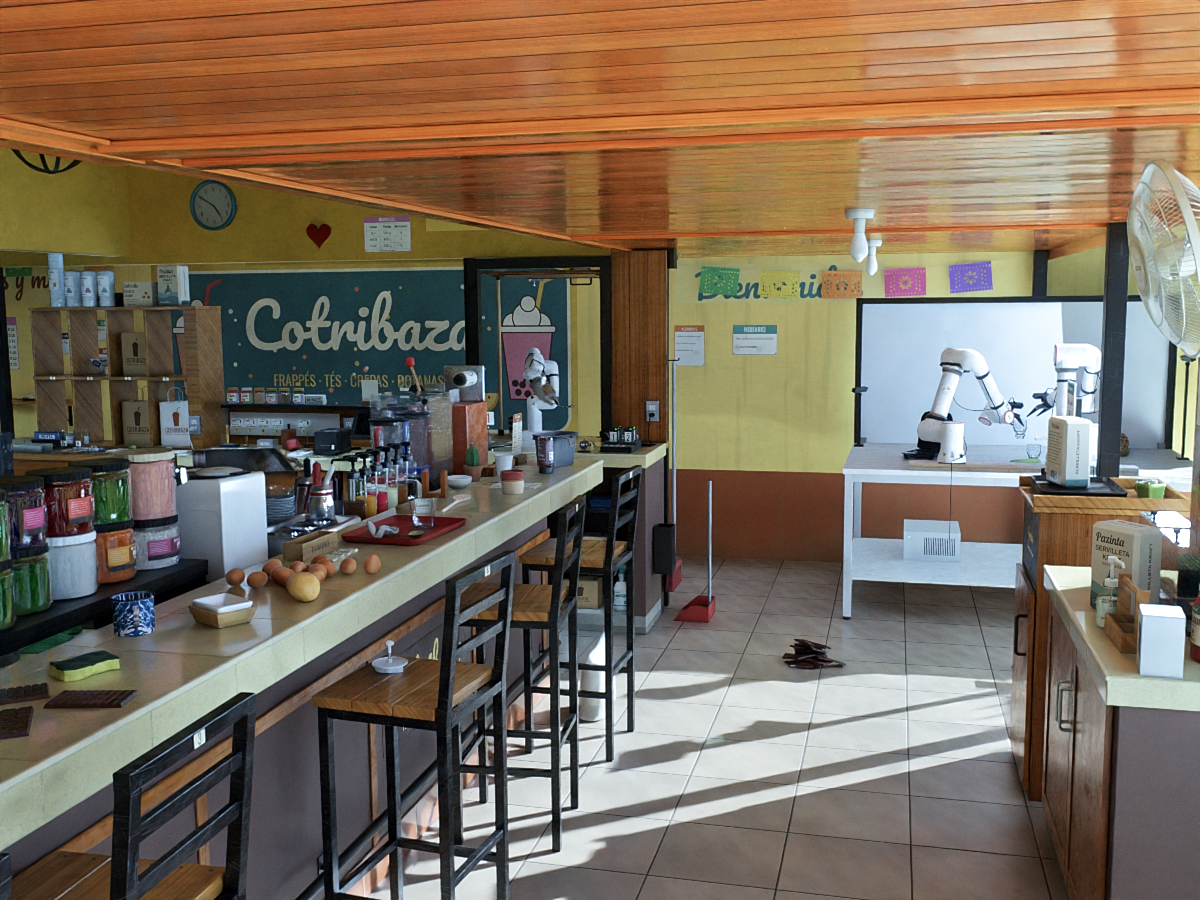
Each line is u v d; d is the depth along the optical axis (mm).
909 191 3351
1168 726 2733
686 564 8046
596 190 3235
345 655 3396
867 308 7595
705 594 7213
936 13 1281
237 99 1771
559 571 3721
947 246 6754
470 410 5130
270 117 1942
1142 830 2775
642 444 6612
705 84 1683
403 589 3141
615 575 6796
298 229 7230
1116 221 4730
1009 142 2333
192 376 7159
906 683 5500
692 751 4688
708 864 3744
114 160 2313
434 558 3350
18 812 1765
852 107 1865
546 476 4768
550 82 1657
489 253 6949
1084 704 3146
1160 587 3458
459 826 3882
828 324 7887
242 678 2368
